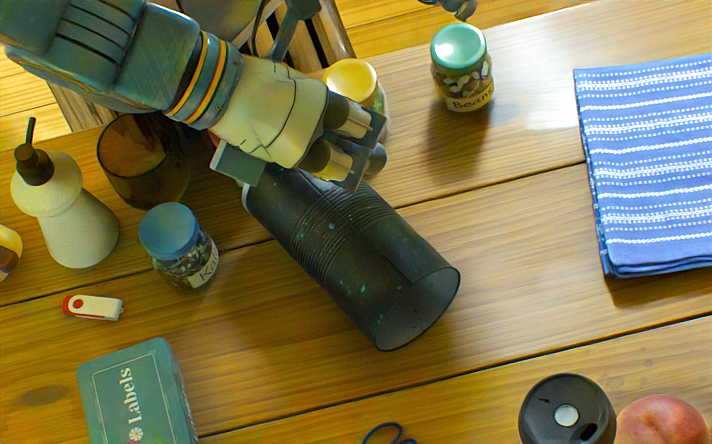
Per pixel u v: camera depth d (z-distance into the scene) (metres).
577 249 1.287
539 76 1.385
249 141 0.874
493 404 1.226
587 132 1.326
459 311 1.275
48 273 1.364
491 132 1.362
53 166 1.251
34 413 1.292
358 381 1.257
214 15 1.195
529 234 1.302
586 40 1.397
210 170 1.392
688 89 1.340
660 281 1.258
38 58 0.808
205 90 0.851
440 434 1.221
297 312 1.300
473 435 1.216
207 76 0.850
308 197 1.244
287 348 1.284
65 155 1.276
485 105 1.378
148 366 1.241
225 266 1.336
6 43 0.807
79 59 0.812
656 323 1.239
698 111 1.326
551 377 1.041
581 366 1.231
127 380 1.237
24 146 1.226
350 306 1.217
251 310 1.309
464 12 1.212
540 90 1.377
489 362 1.246
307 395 1.258
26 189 1.253
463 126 1.371
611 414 1.018
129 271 1.351
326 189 1.244
